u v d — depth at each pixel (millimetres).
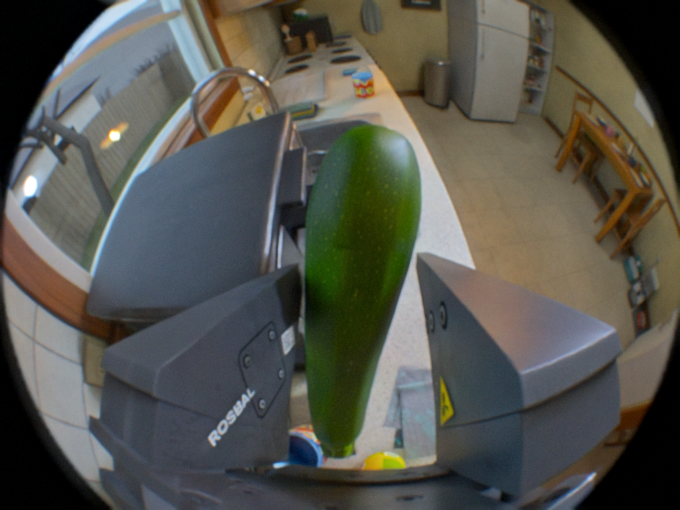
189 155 212
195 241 147
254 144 190
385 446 324
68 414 84
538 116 2101
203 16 420
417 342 406
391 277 97
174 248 149
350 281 93
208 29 484
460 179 1718
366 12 1487
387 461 269
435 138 1993
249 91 900
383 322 103
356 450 328
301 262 198
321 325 103
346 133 98
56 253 169
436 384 72
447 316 60
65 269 190
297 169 169
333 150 96
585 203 1410
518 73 1418
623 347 751
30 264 86
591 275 1131
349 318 98
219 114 651
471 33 1255
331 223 92
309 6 1408
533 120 2054
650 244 675
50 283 129
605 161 1193
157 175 212
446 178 1740
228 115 734
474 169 1750
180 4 301
